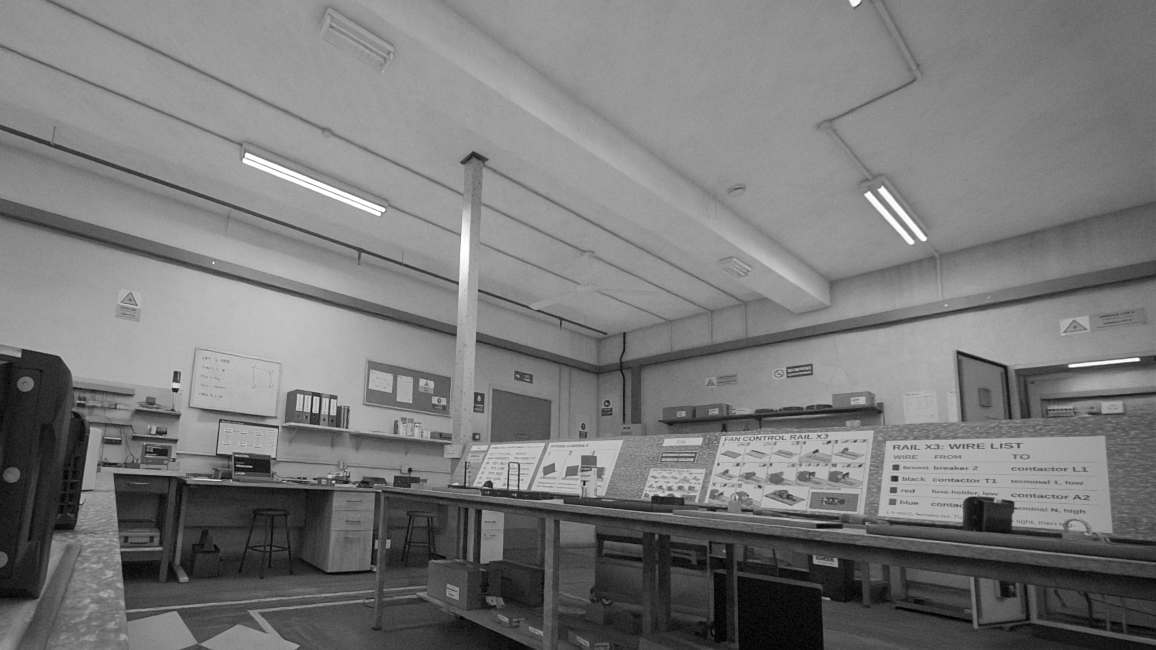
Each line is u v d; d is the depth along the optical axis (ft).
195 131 10.814
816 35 7.690
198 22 8.142
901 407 14.372
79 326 12.277
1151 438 3.408
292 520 14.375
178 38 8.473
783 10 7.331
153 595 9.831
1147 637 10.236
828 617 11.621
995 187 10.995
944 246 13.576
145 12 8.022
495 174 11.545
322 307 15.958
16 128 11.090
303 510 14.579
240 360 14.357
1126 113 8.787
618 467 6.801
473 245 10.797
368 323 16.865
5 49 8.881
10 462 0.554
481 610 8.172
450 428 18.512
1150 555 2.333
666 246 14.539
